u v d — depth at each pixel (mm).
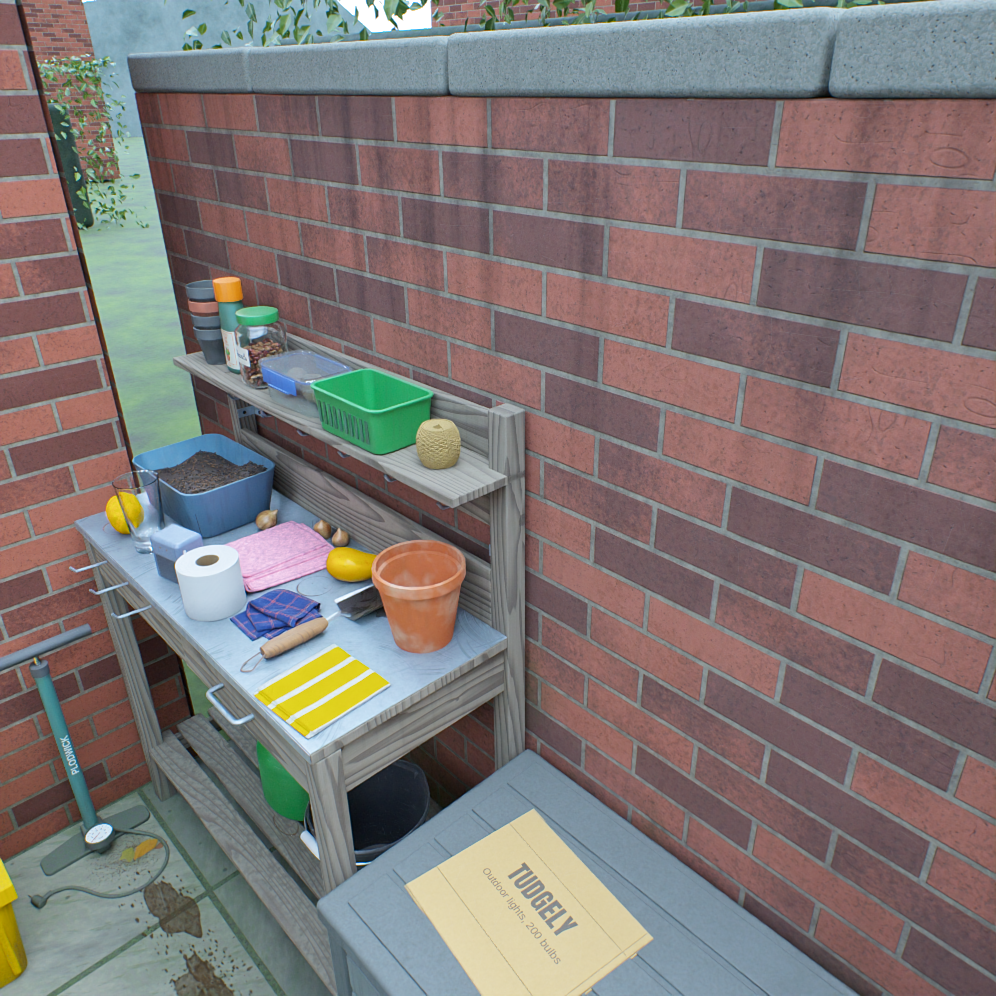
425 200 1312
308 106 1463
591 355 1158
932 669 932
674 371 1061
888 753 1011
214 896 1956
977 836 959
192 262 2032
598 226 1075
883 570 936
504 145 1151
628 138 999
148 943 1852
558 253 1142
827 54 811
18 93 1563
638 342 1089
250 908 1924
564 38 1014
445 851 1357
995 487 819
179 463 1946
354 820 1808
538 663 1498
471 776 1830
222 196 1807
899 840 1041
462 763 1841
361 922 1245
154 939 1860
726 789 1242
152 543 1588
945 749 953
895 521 907
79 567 1940
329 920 1255
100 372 1829
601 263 1092
